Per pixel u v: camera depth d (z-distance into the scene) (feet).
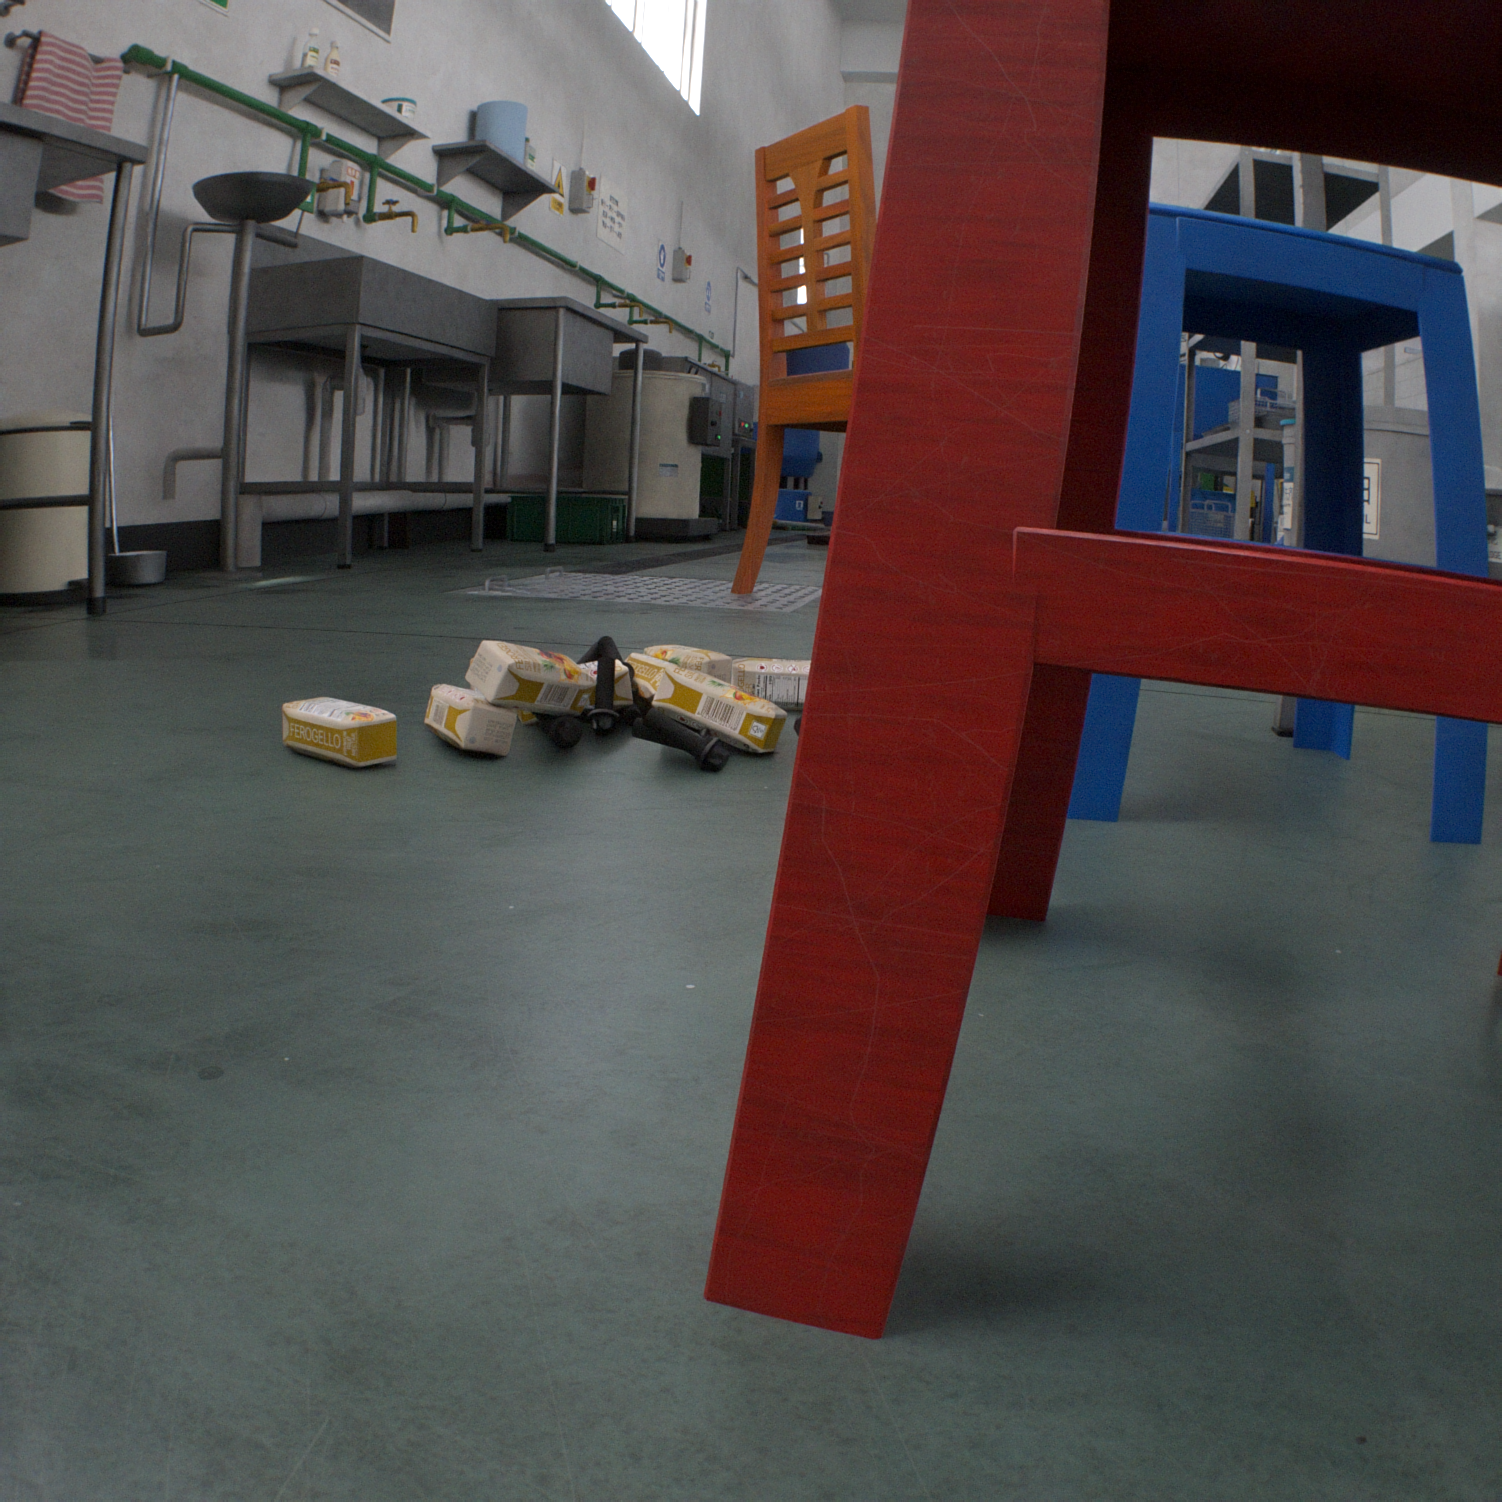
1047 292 0.801
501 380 12.442
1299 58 1.386
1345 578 0.748
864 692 0.879
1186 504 13.175
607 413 15.989
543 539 14.867
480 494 12.259
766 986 0.929
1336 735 3.655
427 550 12.577
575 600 7.320
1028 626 0.833
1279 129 1.516
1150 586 0.800
